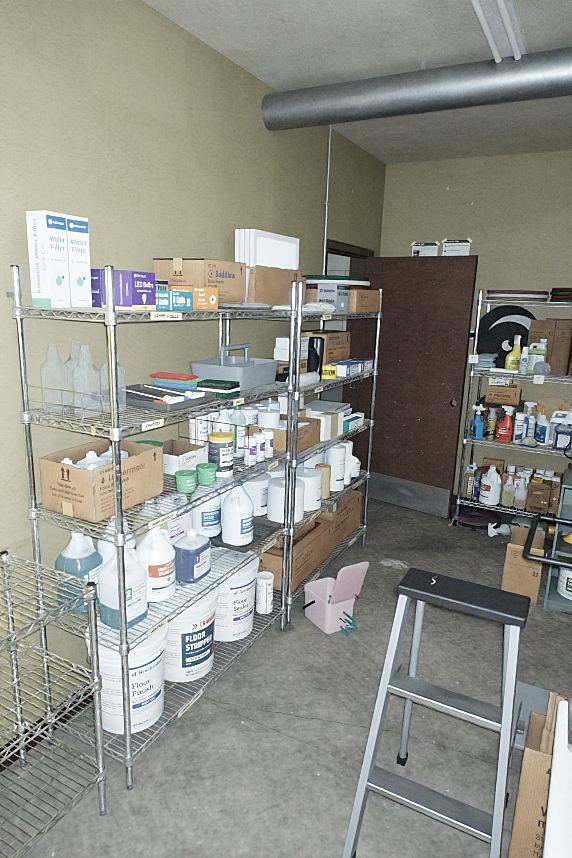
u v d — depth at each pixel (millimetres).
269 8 2263
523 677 2782
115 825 1944
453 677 2765
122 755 2052
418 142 4115
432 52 2617
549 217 4322
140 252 2416
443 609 3373
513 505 4453
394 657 1784
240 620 2733
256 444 2629
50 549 2209
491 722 1633
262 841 1904
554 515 4712
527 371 4312
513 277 4520
